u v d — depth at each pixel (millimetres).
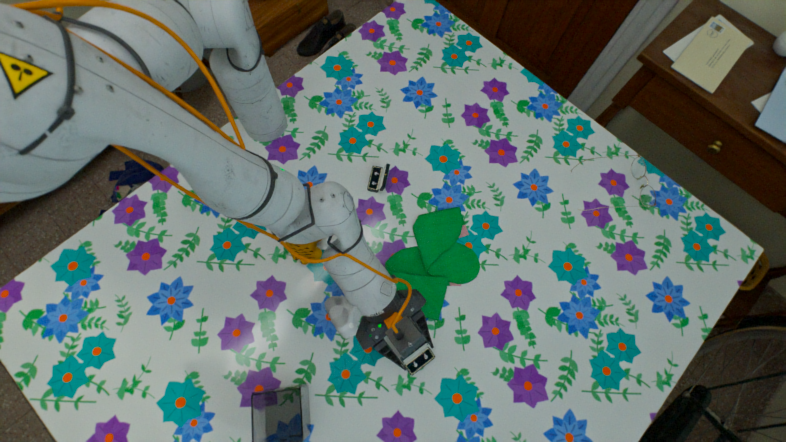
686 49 950
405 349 545
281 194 413
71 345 689
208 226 773
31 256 1506
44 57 218
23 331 693
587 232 806
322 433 661
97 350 688
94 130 236
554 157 862
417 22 973
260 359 695
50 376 671
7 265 1491
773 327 1125
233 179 353
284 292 737
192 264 746
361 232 541
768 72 944
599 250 794
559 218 814
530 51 1582
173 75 393
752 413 1377
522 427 678
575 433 679
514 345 724
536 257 783
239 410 667
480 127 879
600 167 859
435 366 705
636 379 714
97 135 240
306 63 1871
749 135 896
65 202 1584
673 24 982
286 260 757
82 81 233
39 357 680
